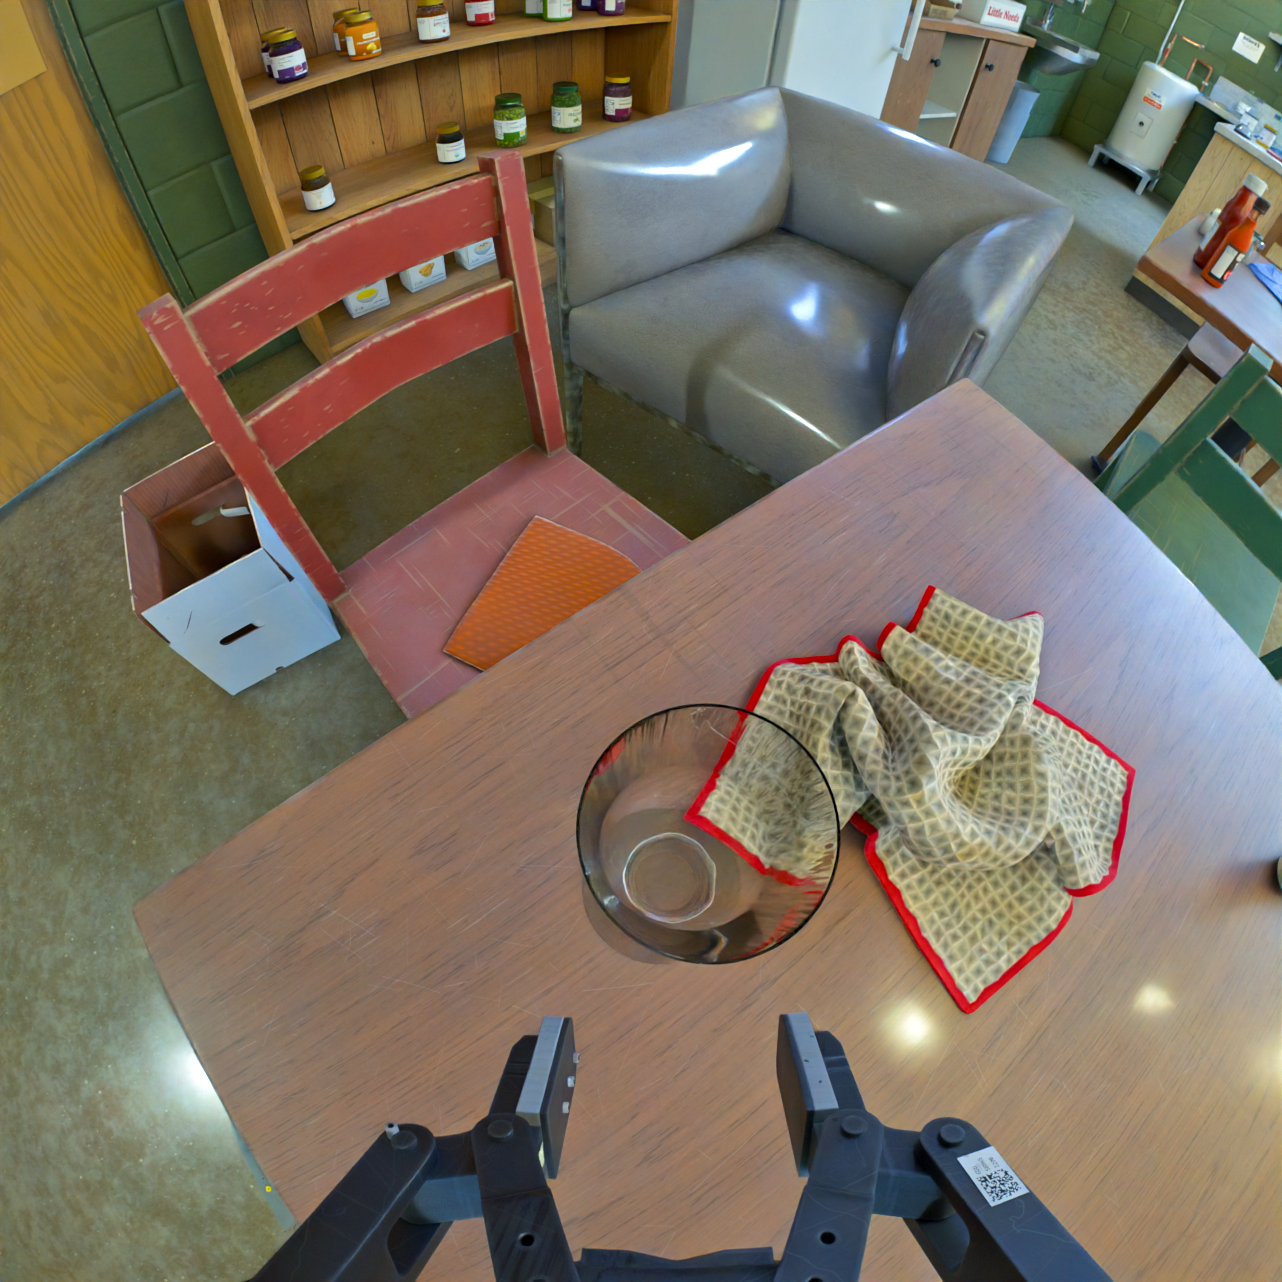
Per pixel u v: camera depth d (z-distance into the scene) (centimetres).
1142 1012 26.4
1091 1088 24.6
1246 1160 20.8
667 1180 23.2
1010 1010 27.0
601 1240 21.7
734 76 130.3
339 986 26.7
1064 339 185.3
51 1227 57.4
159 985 84.3
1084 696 35.9
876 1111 24.8
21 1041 74.1
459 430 144.9
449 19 111.6
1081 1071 25.1
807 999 27.6
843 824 30.0
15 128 71.4
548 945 28.4
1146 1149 22.4
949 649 35.7
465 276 158.3
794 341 91.8
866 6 111.4
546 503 78.4
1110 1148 22.7
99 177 94.0
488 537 75.6
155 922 27.0
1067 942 28.6
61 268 102.4
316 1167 22.2
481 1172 8.8
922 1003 27.4
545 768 32.6
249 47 89.6
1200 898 29.4
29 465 129.0
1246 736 34.8
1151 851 31.0
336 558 126.5
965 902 29.5
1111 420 165.3
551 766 32.7
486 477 80.0
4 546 125.4
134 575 86.8
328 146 121.6
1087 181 294.8
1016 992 27.5
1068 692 36.0
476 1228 21.6
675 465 142.0
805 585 38.7
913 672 33.6
